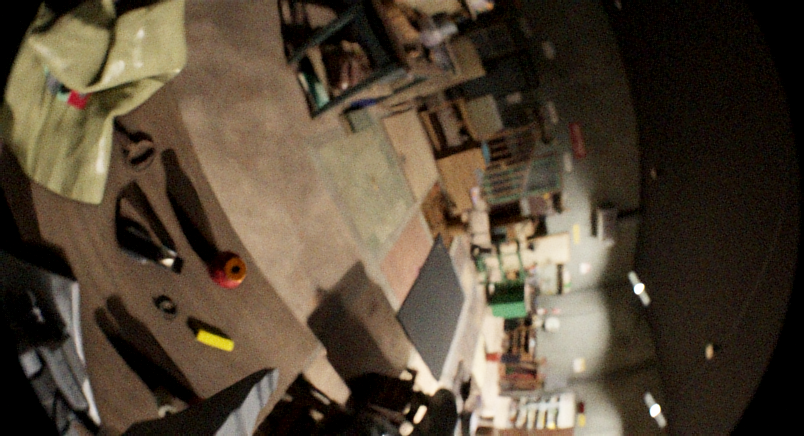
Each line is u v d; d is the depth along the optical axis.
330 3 1.963
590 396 3.216
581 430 2.613
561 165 4.972
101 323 0.089
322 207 1.490
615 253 5.150
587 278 5.877
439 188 3.460
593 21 3.077
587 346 4.429
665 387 1.873
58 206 0.067
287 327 0.287
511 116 4.993
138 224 0.155
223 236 0.244
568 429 2.728
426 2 1.366
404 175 2.537
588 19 3.113
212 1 0.864
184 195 0.208
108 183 0.126
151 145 0.171
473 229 4.591
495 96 4.513
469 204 3.534
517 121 4.562
